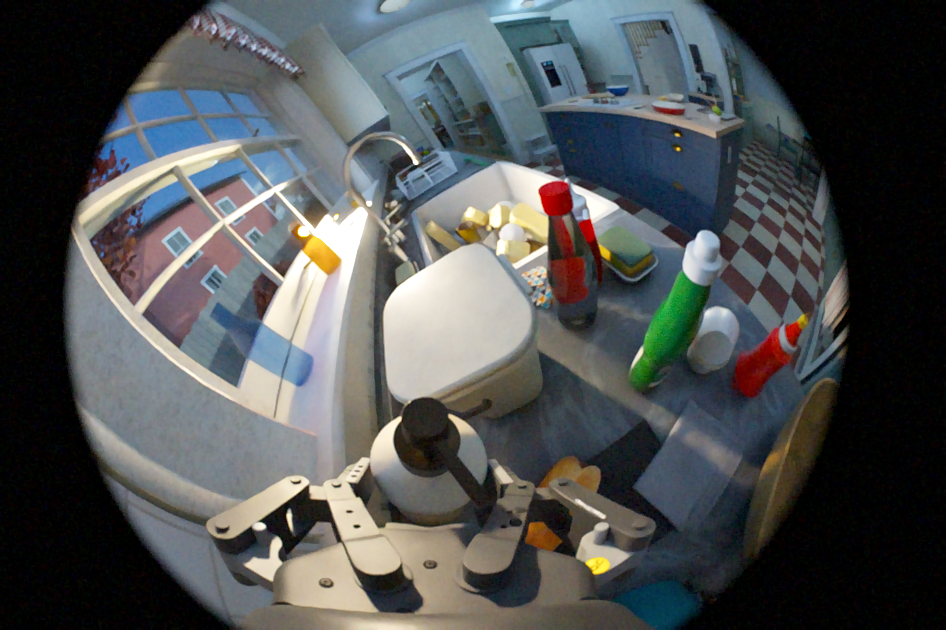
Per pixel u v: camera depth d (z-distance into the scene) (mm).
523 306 178
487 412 261
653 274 295
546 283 387
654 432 180
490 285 210
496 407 257
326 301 381
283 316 377
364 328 437
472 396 204
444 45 1553
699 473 106
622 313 295
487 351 170
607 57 1585
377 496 218
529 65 1995
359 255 483
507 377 196
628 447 188
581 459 213
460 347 184
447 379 171
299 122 750
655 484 135
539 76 2071
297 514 53
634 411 211
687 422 154
